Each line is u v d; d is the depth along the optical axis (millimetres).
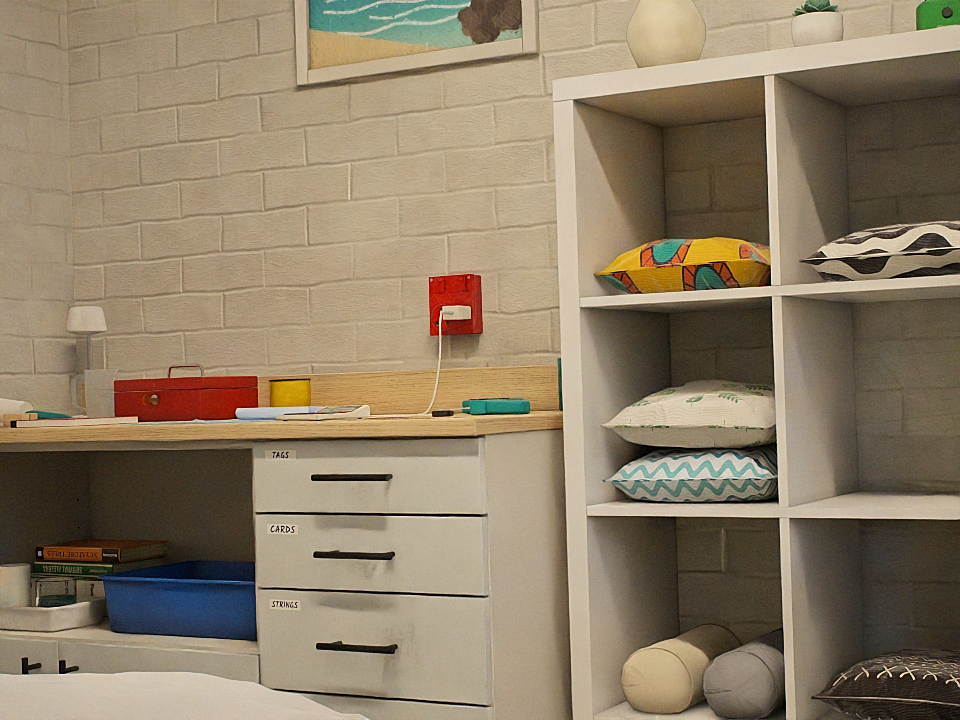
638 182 3020
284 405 3396
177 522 3690
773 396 2766
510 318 3297
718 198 3079
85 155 3854
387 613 2727
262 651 2854
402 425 2689
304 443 2810
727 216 3070
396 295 3430
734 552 3064
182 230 3711
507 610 2699
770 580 3030
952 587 2867
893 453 2917
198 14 3688
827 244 2659
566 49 3235
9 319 3689
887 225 2922
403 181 3421
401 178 3424
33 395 3745
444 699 2673
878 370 2931
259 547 2857
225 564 3371
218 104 3660
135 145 3778
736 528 3062
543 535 2819
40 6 3808
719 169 3078
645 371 3017
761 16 3037
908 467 2904
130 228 3786
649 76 2721
